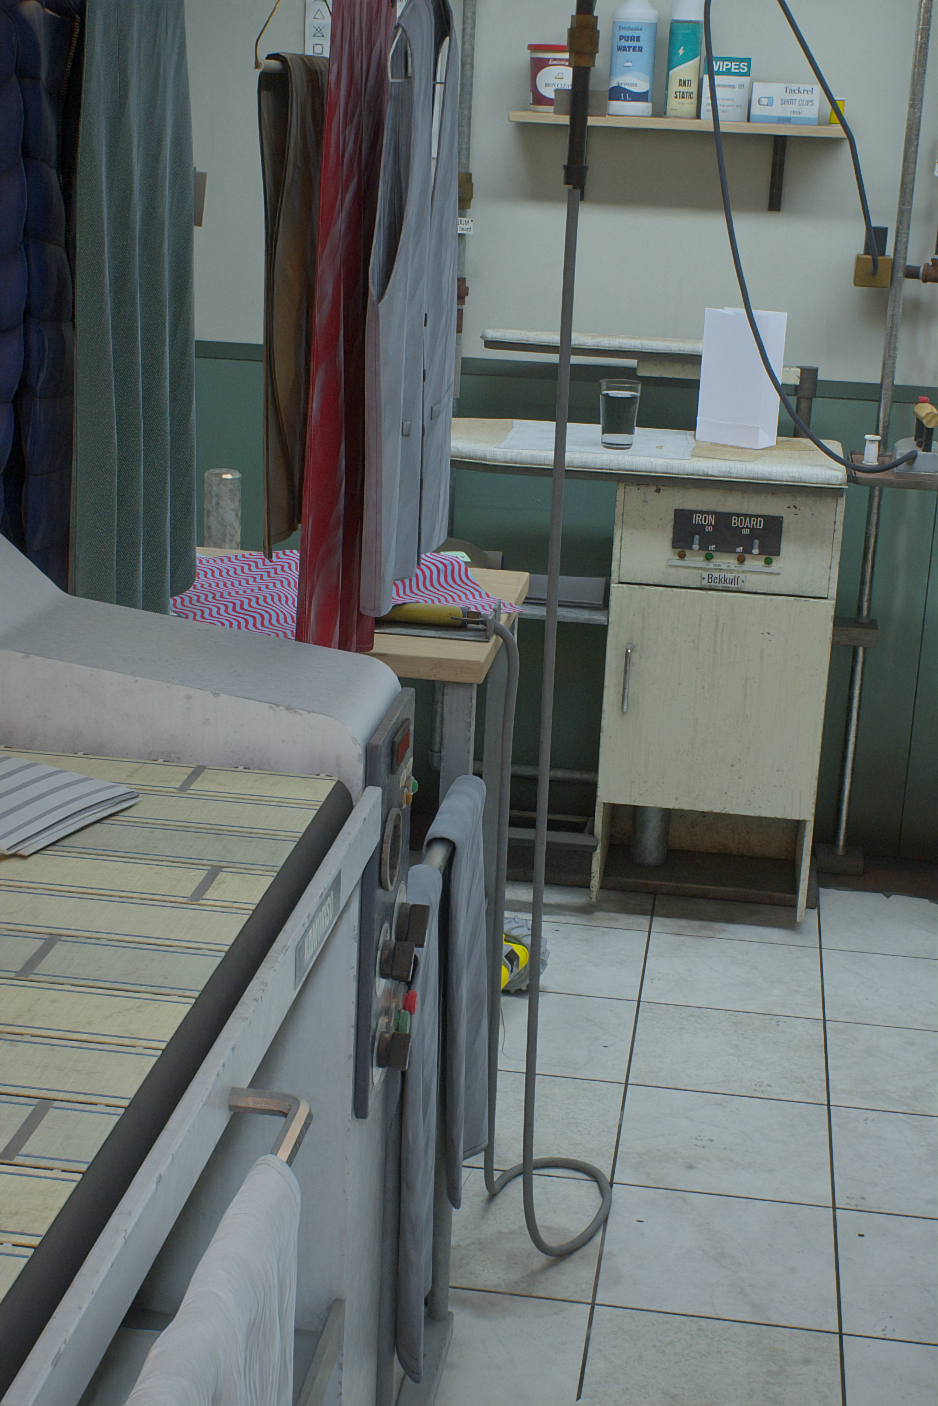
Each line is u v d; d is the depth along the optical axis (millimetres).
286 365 2100
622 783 4022
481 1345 2705
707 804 4009
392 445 1979
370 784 1806
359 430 2116
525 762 4583
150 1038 1273
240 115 4289
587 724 4539
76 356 1999
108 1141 1162
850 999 3801
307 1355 1912
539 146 4221
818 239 4193
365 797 1763
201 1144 1238
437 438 2242
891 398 4172
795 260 4210
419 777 4628
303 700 1812
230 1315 1076
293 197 2047
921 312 4203
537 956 2704
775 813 3995
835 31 4081
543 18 4152
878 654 4406
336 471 2034
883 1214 3070
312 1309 1946
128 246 2087
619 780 4021
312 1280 1937
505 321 4327
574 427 4156
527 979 3726
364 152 2104
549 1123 3293
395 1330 2211
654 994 3782
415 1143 2091
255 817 1660
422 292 2075
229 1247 1121
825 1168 3195
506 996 3745
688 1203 3075
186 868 1548
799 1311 2814
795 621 3888
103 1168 1140
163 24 2162
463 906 2390
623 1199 3077
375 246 1940
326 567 2051
